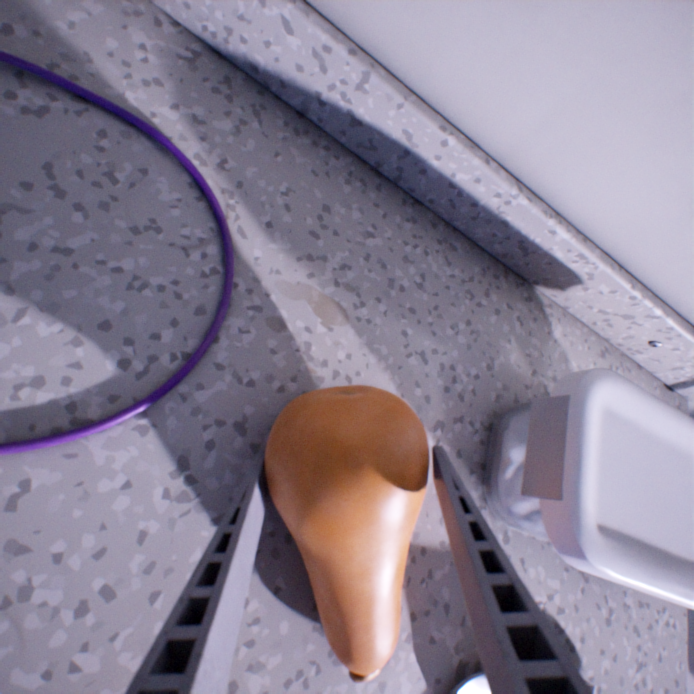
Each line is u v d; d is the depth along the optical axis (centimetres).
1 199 17.2
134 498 16.8
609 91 19.9
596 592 26.9
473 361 26.9
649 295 28.8
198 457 18.2
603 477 20.2
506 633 9.7
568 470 19.0
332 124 25.0
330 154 25.6
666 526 21.5
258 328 20.9
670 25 17.1
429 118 22.8
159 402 18.1
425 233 27.6
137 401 17.7
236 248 21.4
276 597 18.3
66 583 15.2
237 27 21.9
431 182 26.2
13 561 14.7
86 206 18.6
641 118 20.4
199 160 21.6
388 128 24.0
